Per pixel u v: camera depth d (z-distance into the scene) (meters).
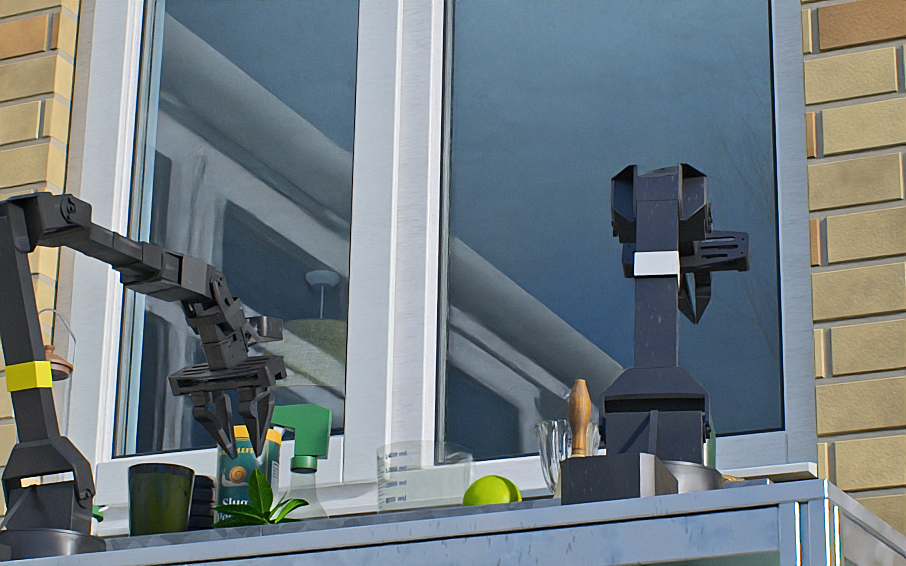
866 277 2.911
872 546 1.872
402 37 3.389
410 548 1.929
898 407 2.840
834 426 2.868
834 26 3.041
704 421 2.108
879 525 1.891
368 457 3.173
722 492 1.813
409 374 3.206
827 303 2.923
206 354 2.732
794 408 2.951
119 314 3.459
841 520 1.798
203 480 3.044
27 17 3.652
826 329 2.917
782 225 3.038
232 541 2.010
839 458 2.852
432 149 3.315
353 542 1.953
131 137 3.555
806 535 1.777
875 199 2.940
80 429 3.394
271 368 2.695
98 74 3.592
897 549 1.937
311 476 3.202
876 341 2.880
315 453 3.023
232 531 2.634
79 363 3.432
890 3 3.017
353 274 3.277
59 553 2.341
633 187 2.302
